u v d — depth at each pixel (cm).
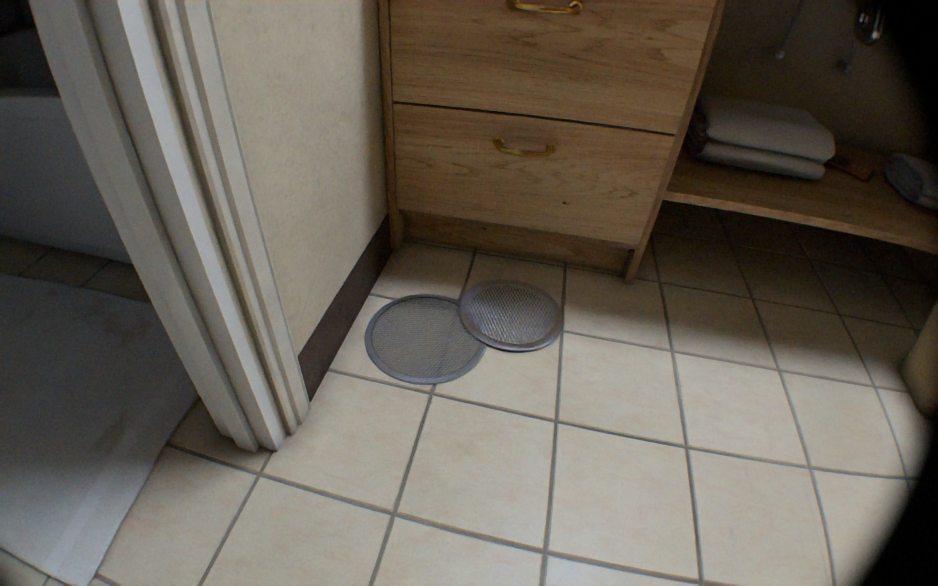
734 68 106.8
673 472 64.9
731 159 89.6
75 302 91.0
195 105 37.8
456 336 85.6
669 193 84.9
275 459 66.6
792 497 60.7
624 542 57.5
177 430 69.7
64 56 31.6
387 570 55.2
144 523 58.2
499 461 66.8
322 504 61.6
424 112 83.6
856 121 104.3
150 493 61.6
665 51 66.9
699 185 86.9
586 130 78.1
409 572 55.0
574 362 81.2
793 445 67.3
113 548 55.2
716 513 59.8
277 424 66.0
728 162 91.5
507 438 69.7
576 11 65.5
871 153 105.7
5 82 139.2
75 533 55.8
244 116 46.4
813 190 87.4
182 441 68.2
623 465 66.1
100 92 32.9
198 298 48.2
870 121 102.9
